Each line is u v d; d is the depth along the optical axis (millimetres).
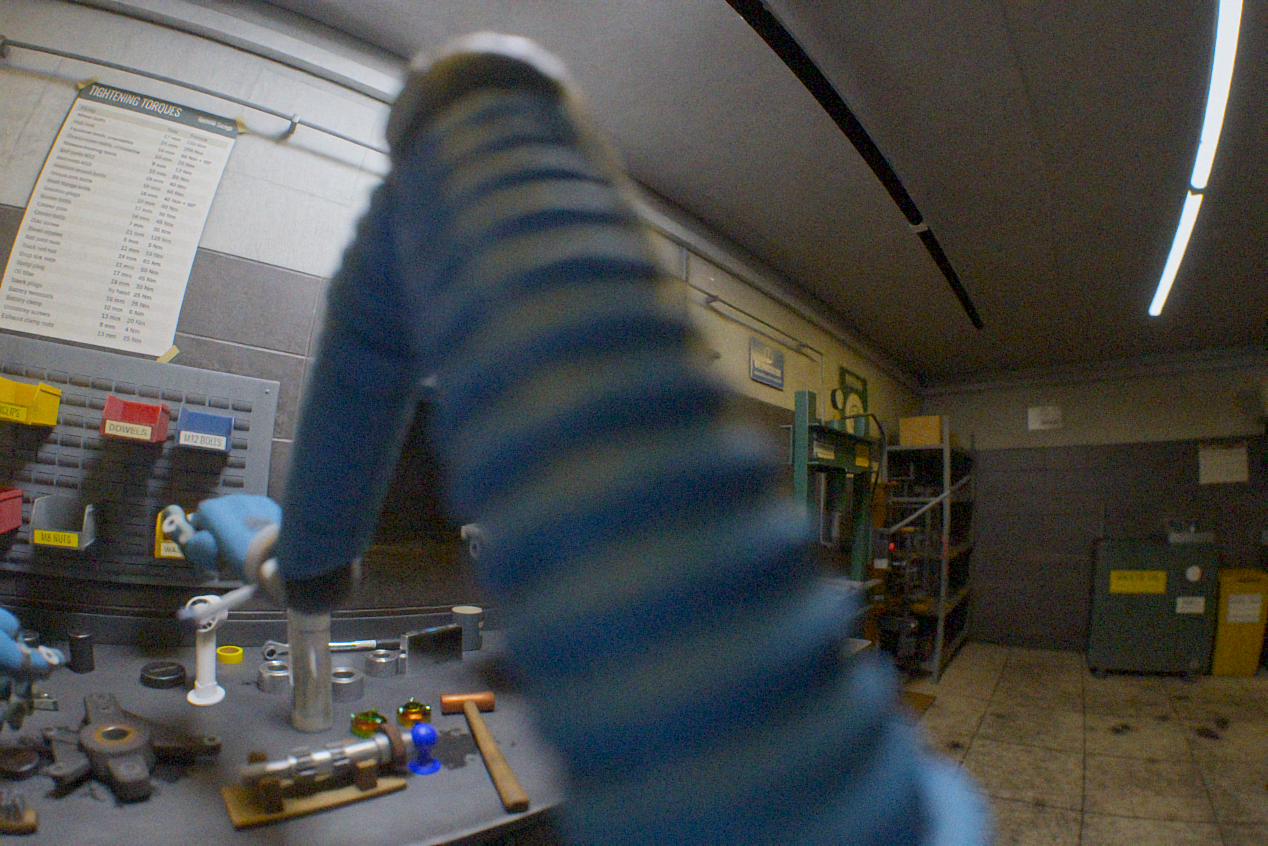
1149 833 941
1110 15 719
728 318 2185
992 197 1627
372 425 309
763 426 2309
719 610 103
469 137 164
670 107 1410
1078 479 3317
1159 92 870
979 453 3975
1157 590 2286
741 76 1252
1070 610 3180
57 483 600
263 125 918
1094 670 2617
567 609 104
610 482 110
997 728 2106
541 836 535
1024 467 3668
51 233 586
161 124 736
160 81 721
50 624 542
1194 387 2670
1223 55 576
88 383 654
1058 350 3251
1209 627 1956
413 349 283
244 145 891
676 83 1303
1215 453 2490
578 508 110
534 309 135
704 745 92
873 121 1360
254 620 858
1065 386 3487
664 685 94
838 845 77
